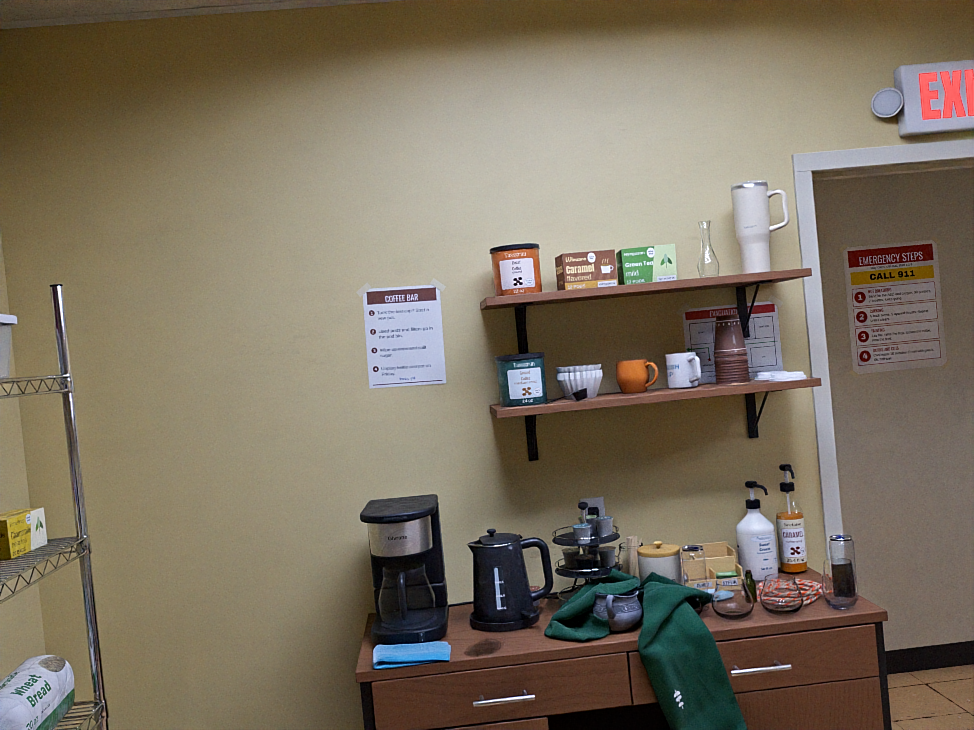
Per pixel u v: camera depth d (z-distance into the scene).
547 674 2.087
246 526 2.510
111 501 2.486
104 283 2.475
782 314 2.596
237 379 2.502
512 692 2.082
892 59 2.605
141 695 2.499
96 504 2.483
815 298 2.589
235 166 2.492
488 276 2.541
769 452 2.601
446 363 2.538
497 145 2.537
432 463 2.540
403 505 2.304
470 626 2.322
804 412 2.605
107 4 2.360
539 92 2.542
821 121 2.594
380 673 2.065
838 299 3.961
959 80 2.568
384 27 2.512
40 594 2.478
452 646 2.178
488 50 2.531
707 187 2.577
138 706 2.499
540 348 2.554
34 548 1.834
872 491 3.985
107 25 2.464
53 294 1.924
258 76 2.492
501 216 2.541
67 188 2.465
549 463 2.561
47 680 1.790
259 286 2.502
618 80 2.555
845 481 3.976
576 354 2.561
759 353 2.593
